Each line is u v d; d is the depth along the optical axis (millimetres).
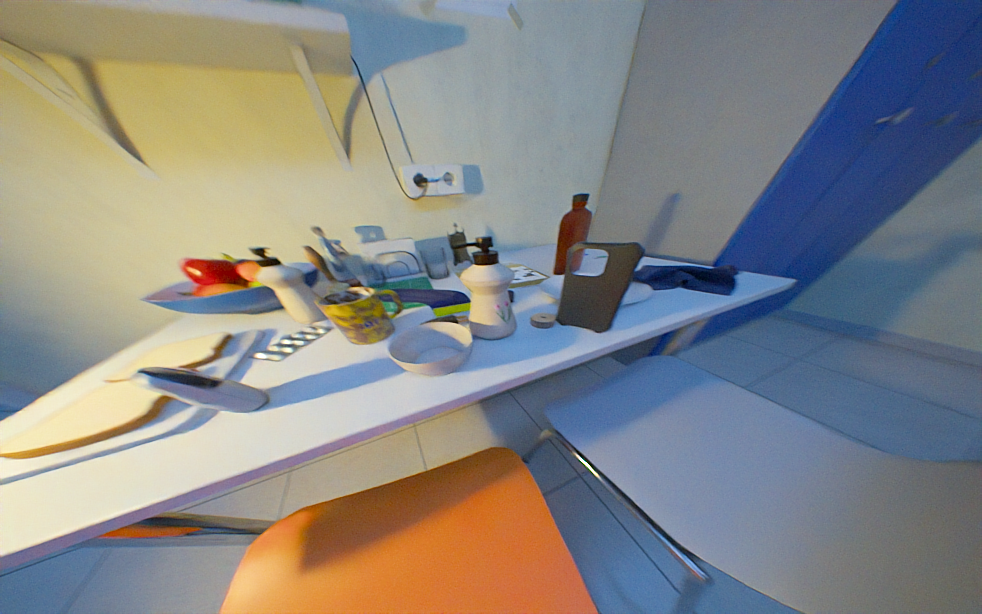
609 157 797
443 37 481
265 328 426
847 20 376
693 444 399
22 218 432
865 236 1015
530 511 326
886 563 233
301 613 261
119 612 529
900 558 232
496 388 254
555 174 764
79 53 345
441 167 598
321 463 809
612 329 326
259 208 546
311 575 287
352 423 217
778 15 424
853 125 472
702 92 543
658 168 679
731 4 462
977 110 636
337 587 277
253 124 462
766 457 373
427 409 228
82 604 546
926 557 225
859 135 503
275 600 270
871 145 548
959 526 236
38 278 487
